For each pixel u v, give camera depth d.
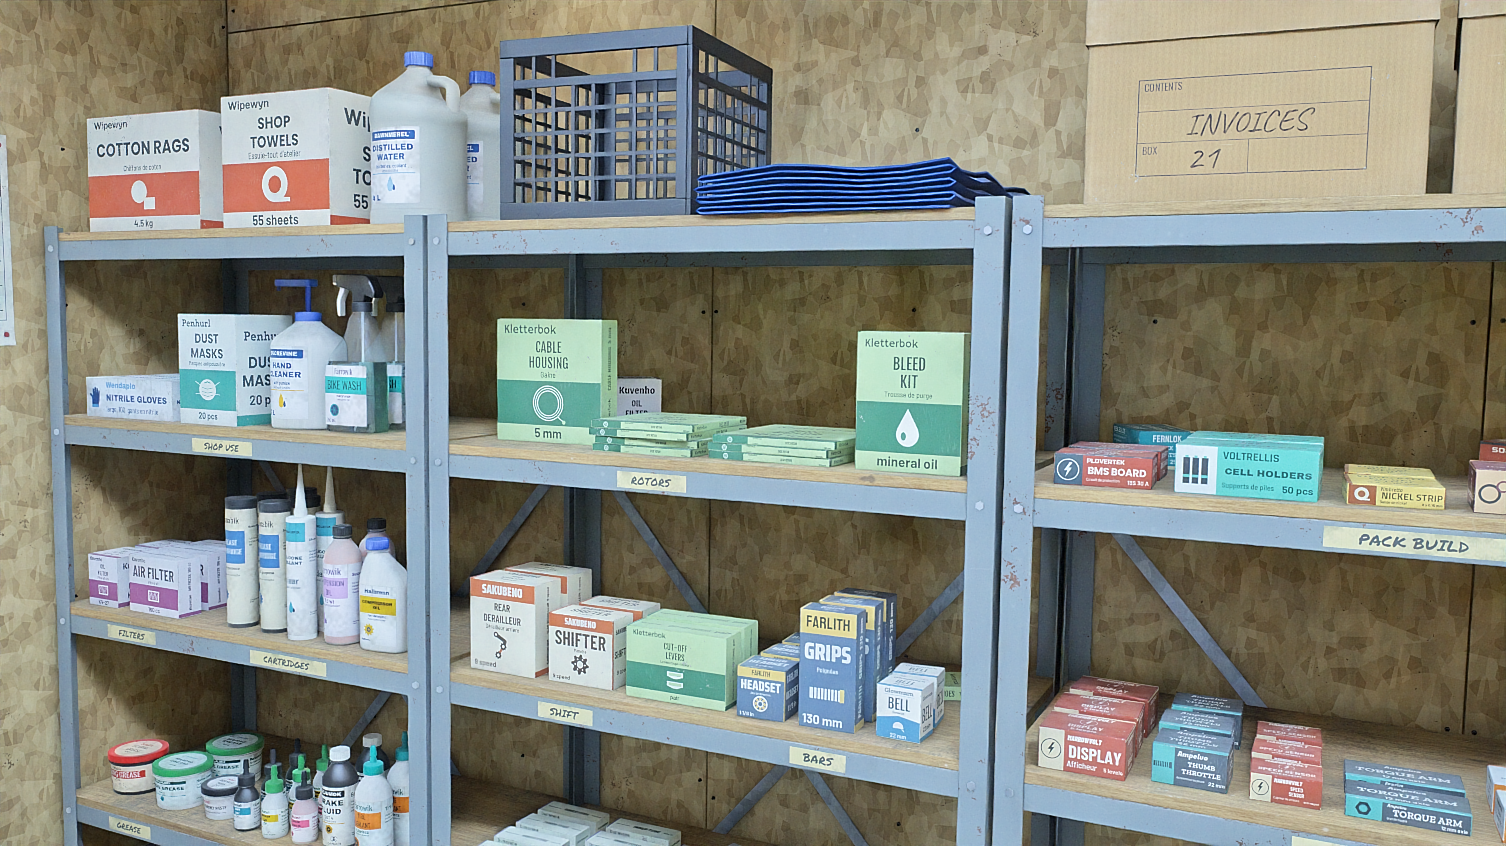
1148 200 1.520
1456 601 1.751
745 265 2.181
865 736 1.704
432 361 1.953
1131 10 1.509
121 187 2.323
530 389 2.005
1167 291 1.893
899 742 1.682
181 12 2.614
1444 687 1.765
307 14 2.616
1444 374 1.738
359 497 2.644
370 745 2.249
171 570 2.303
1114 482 1.539
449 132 2.081
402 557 2.603
